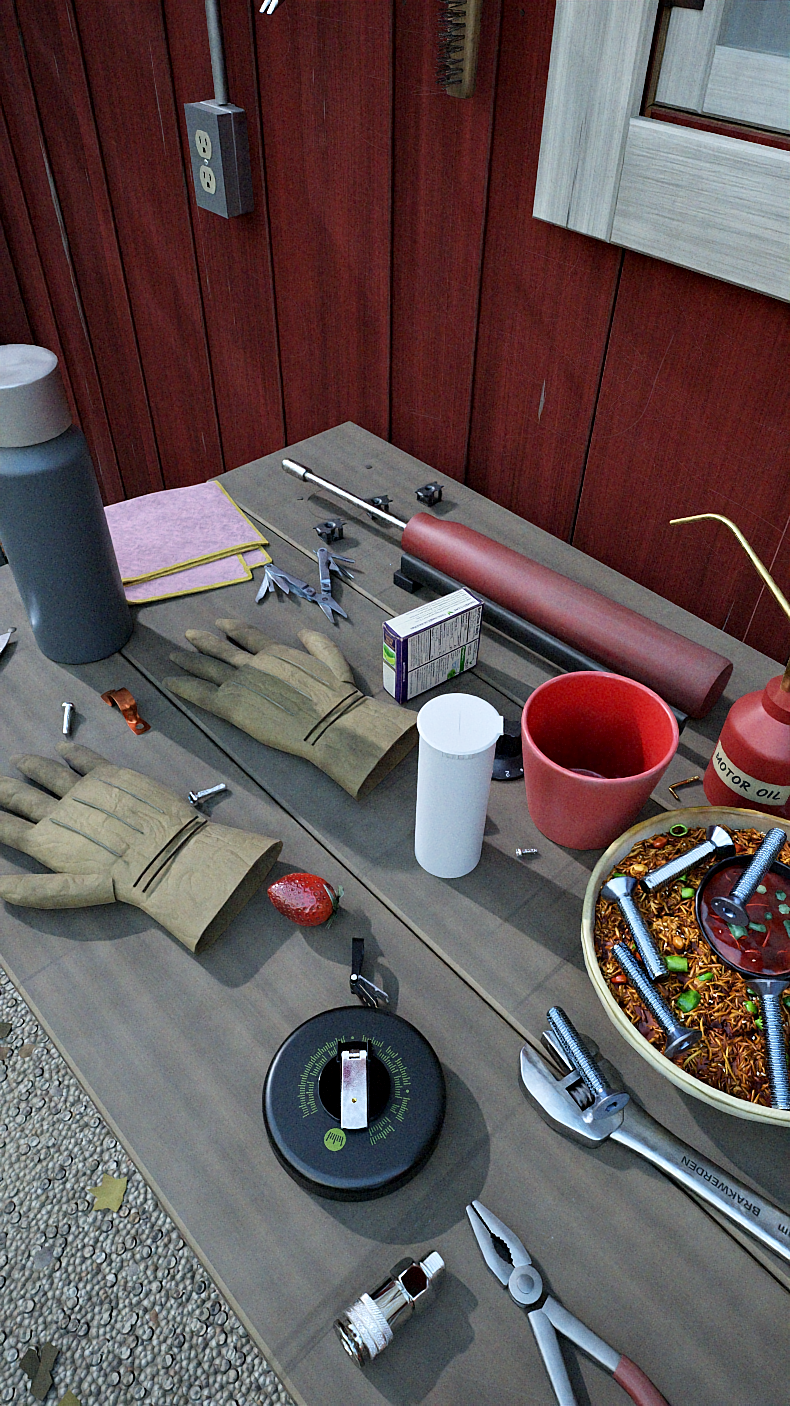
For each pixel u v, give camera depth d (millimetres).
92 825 629
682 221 740
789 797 652
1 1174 1308
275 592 870
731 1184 493
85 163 1441
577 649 791
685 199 729
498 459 1067
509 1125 523
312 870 645
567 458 987
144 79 1224
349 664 800
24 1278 1217
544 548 931
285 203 1131
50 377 638
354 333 1152
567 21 732
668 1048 488
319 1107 503
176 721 746
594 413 937
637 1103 524
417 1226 485
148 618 839
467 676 792
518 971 592
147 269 1455
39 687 771
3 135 1587
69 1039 554
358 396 1207
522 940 608
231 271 1286
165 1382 1140
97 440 1948
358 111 973
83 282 1643
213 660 761
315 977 586
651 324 834
